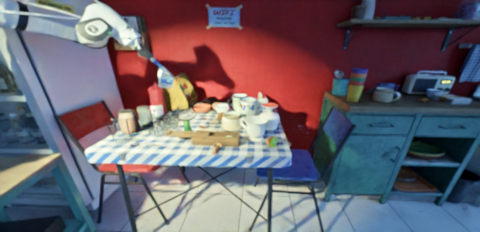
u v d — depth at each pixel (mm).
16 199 1182
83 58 1137
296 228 1168
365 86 1408
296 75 1393
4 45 800
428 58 1314
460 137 1221
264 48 1324
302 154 1242
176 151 760
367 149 1175
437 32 1247
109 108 1350
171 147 791
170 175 1648
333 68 1363
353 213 1279
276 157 726
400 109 1036
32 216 1230
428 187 1358
